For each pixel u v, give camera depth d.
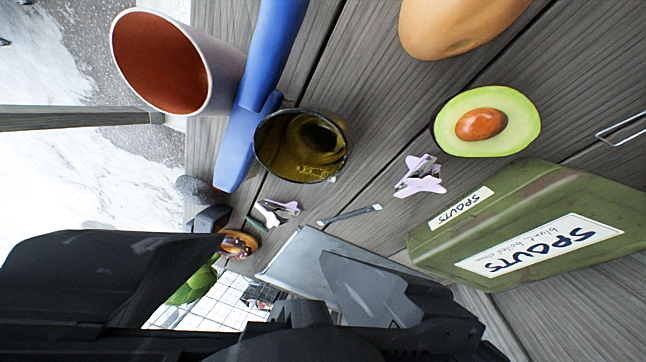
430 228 0.227
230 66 0.135
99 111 0.859
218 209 0.302
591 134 0.155
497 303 0.269
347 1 0.139
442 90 0.159
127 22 0.116
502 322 0.246
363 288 0.092
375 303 0.083
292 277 0.342
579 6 0.117
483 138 0.136
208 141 0.247
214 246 0.103
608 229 0.144
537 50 0.133
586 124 0.151
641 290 0.179
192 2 0.159
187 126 0.239
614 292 0.191
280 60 0.118
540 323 0.221
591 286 0.206
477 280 0.215
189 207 0.352
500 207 0.161
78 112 0.791
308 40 0.158
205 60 0.115
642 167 0.161
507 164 0.182
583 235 0.152
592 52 0.128
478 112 0.129
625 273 0.193
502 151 0.152
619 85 0.134
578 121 0.151
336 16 0.148
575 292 0.213
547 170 0.144
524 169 0.162
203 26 0.168
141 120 1.036
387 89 0.167
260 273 0.372
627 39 0.121
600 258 0.161
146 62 0.145
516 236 0.167
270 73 0.122
